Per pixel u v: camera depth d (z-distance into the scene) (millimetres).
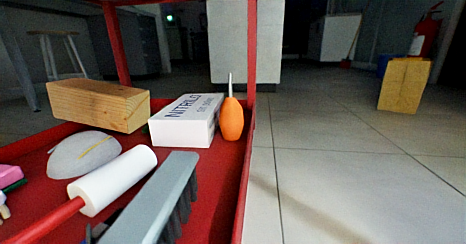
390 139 752
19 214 236
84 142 324
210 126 391
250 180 545
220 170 309
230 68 1545
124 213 158
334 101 1273
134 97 436
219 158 342
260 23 1395
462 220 404
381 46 2456
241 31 1435
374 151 671
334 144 727
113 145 360
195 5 5364
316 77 2229
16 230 215
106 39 2293
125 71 618
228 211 231
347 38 3066
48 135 417
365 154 655
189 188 240
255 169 593
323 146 715
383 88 1047
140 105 465
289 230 395
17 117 1152
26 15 1708
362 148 693
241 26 1423
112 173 242
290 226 403
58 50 1984
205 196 256
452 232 379
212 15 1428
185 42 5528
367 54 2778
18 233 176
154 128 377
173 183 191
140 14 2215
